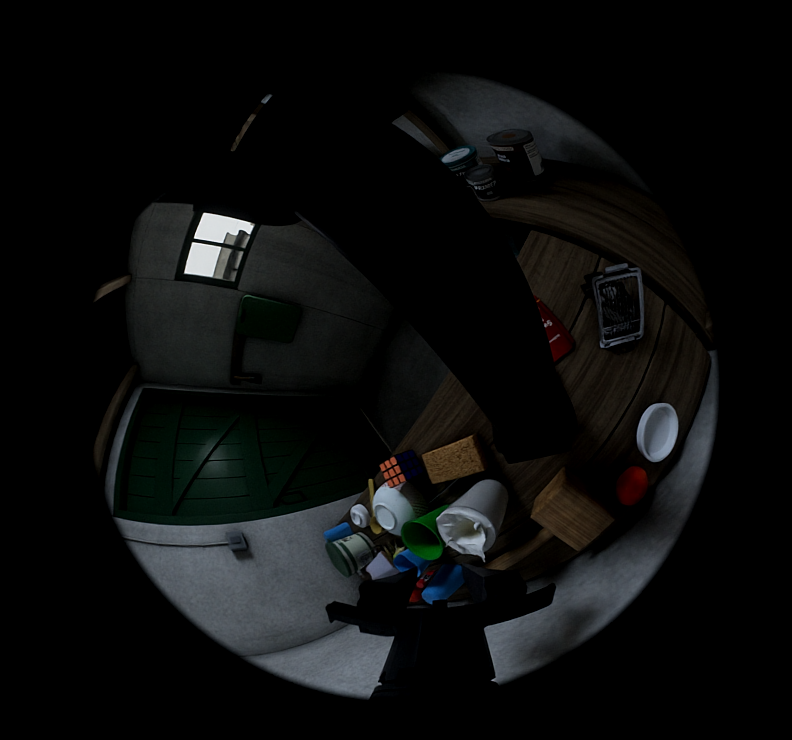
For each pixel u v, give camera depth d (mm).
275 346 1103
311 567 471
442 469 302
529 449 126
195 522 292
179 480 377
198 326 645
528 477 226
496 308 59
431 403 362
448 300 62
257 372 1109
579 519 120
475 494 211
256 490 669
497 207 247
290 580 368
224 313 738
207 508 416
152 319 356
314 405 1517
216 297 649
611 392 150
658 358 84
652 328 88
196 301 562
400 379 1542
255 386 1153
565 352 201
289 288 937
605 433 151
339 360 1534
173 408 582
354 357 1614
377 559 339
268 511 591
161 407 513
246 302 763
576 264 173
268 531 507
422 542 257
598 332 164
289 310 956
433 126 163
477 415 298
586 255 155
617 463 127
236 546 338
